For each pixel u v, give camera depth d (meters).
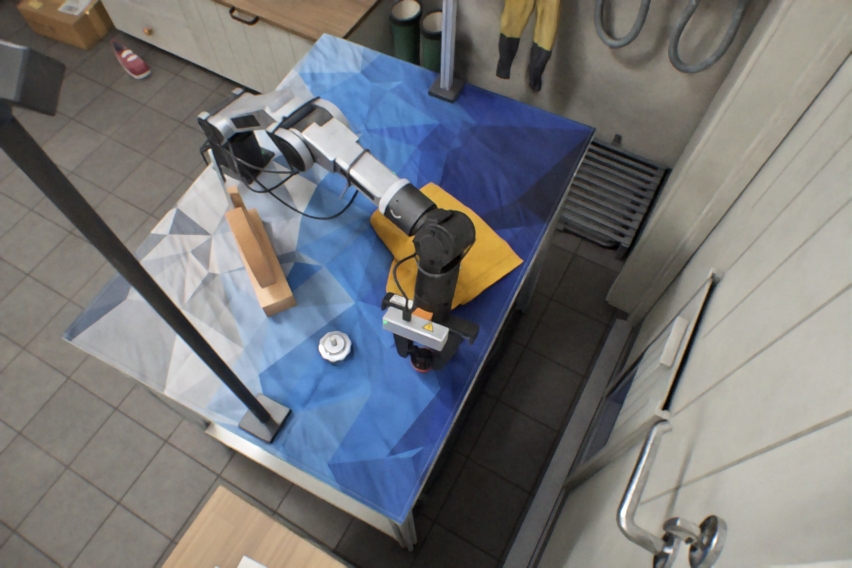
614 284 1.824
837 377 0.465
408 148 1.161
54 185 0.380
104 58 2.476
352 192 1.110
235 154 1.074
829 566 0.146
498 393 1.772
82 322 0.984
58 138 2.266
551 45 1.792
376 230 1.049
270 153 1.151
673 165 2.059
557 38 1.891
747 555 0.465
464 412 1.731
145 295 0.514
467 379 0.933
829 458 0.419
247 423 0.889
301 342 0.965
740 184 1.221
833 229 0.629
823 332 0.529
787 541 0.419
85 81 2.412
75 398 1.772
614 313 1.897
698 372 0.876
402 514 0.838
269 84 2.215
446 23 1.086
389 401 0.917
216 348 0.961
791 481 0.455
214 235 1.066
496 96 1.226
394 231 1.018
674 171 1.895
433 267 0.775
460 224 0.769
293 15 1.899
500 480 1.652
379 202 0.792
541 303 1.916
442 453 1.675
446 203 1.087
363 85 1.244
